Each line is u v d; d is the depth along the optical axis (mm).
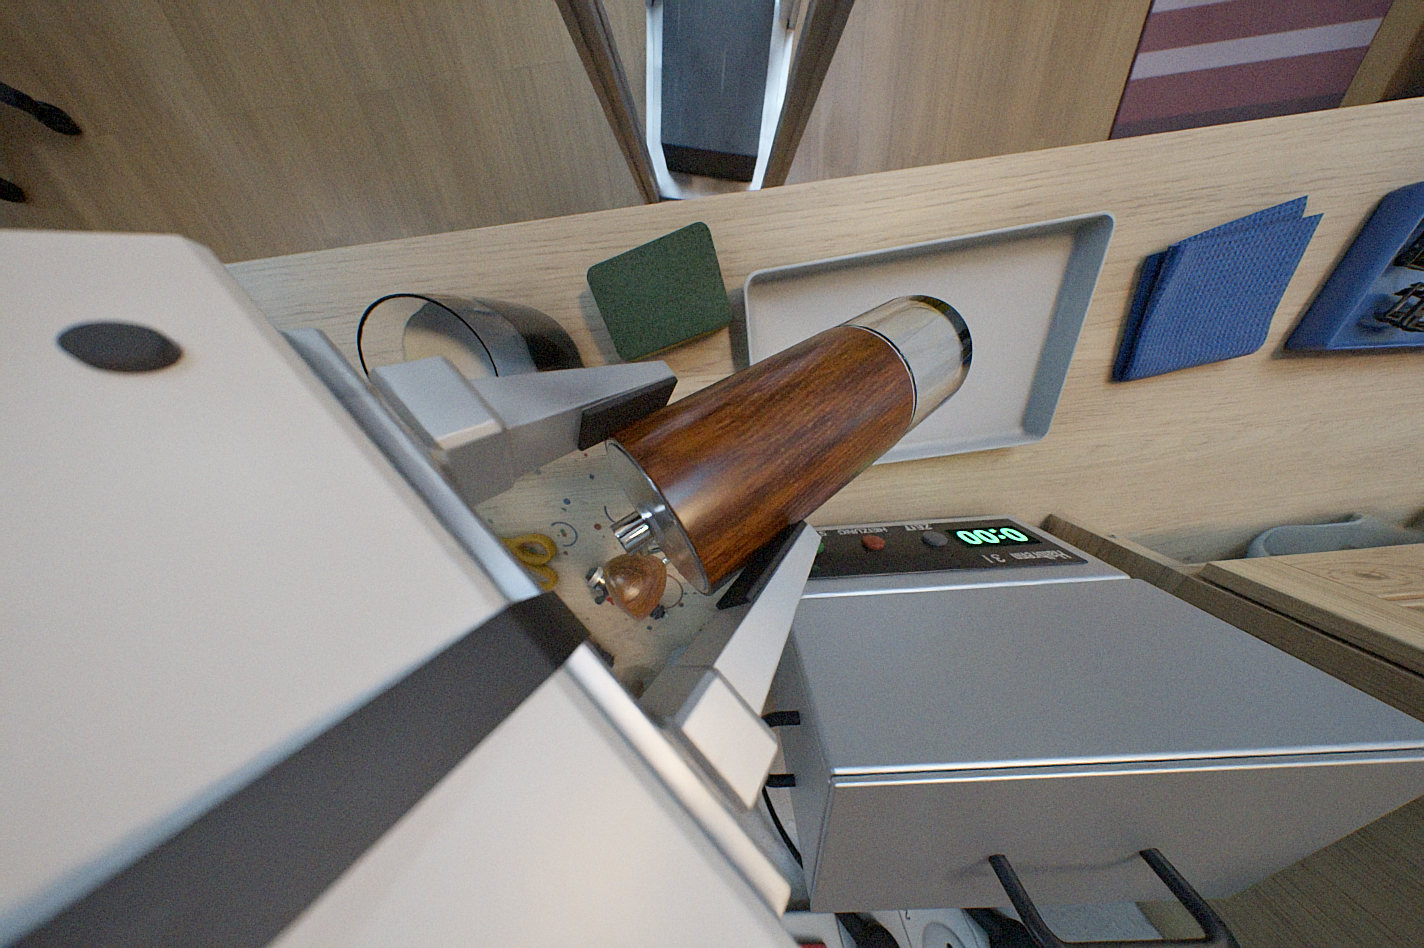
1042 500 323
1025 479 312
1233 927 228
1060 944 132
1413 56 763
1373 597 184
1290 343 257
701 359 263
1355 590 190
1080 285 231
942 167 212
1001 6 725
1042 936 134
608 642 409
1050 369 259
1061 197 219
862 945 252
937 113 799
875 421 97
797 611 213
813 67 380
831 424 88
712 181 741
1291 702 141
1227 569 216
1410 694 159
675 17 569
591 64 400
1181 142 208
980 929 263
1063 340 247
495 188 855
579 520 329
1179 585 239
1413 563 204
